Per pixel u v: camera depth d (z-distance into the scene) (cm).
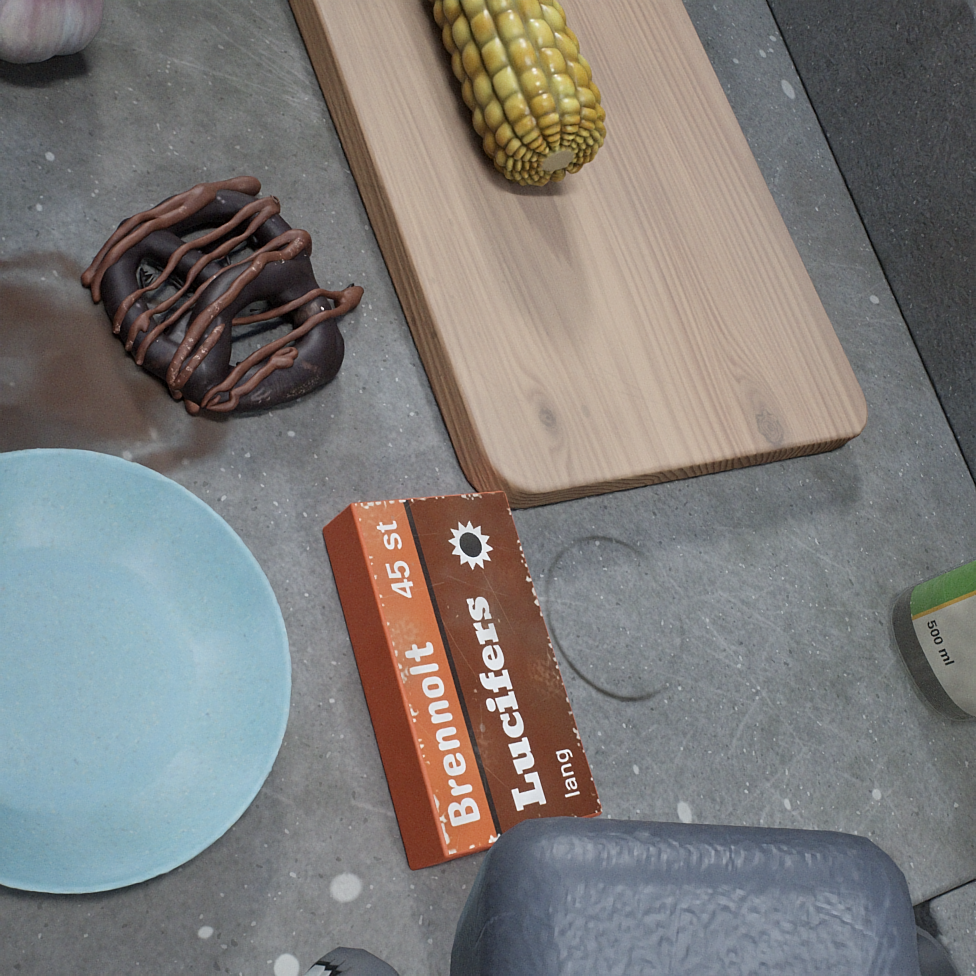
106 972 32.0
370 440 43.3
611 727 43.8
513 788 38.0
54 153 41.2
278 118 47.1
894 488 58.2
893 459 59.1
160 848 32.4
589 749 42.9
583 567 46.1
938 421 62.4
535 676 40.1
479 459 43.8
